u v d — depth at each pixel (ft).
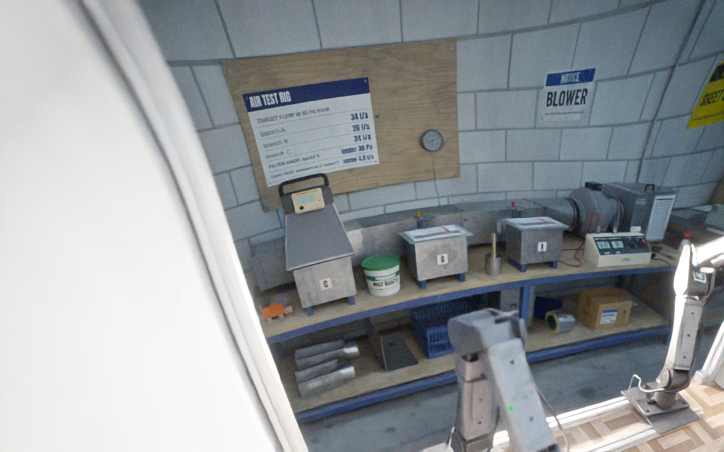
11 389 0.445
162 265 1.106
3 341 0.447
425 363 7.407
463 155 6.166
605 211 6.429
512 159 6.400
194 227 1.531
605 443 3.123
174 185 1.330
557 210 6.464
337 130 5.277
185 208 1.432
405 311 8.419
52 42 0.807
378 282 5.640
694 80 6.159
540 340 7.648
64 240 0.618
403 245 6.359
